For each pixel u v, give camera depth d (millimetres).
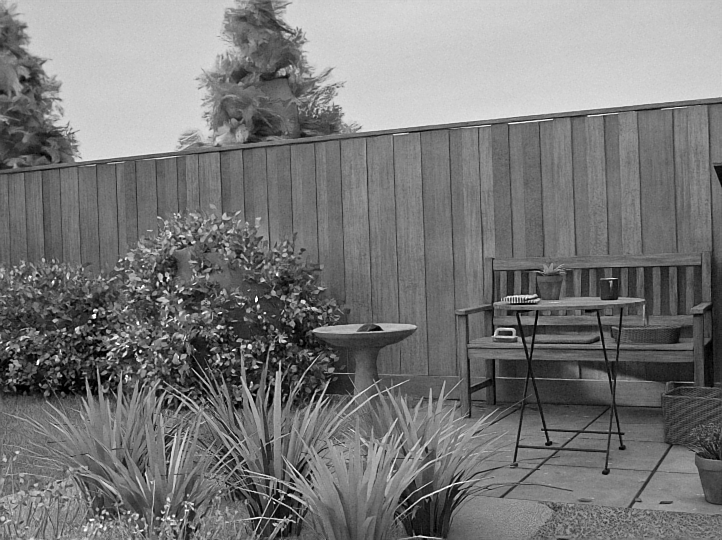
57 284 6709
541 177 5668
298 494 2970
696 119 5242
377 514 2559
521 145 5718
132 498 2801
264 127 12188
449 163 5924
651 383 5391
